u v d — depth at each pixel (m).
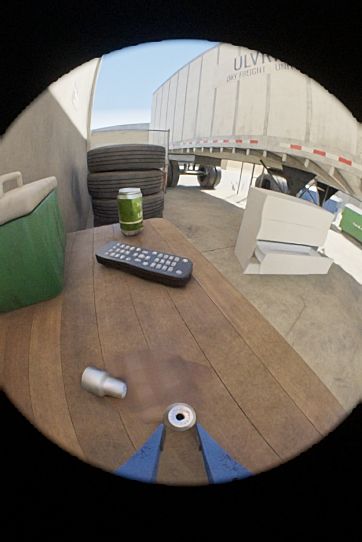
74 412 0.098
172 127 3.447
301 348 0.933
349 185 1.401
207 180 5.727
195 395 0.141
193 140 2.839
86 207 2.584
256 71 0.991
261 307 1.279
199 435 0.069
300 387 0.136
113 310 0.227
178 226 2.519
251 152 1.856
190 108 2.561
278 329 1.091
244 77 1.209
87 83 1.212
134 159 1.369
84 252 0.346
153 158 1.493
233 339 0.204
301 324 1.119
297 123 1.061
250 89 1.282
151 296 0.259
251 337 0.207
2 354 0.108
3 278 0.147
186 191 5.014
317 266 1.331
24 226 0.146
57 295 0.231
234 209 3.710
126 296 0.254
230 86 1.508
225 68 1.327
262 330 0.217
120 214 0.390
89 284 0.265
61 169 0.972
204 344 0.197
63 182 1.063
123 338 0.192
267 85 1.040
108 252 0.304
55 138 0.696
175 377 0.157
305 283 1.582
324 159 0.998
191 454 0.082
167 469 0.064
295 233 1.380
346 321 1.089
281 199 1.182
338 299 1.363
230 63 1.182
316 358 0.840
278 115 1.202
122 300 0.246
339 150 0.804
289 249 1.626
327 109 0.650
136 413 0.117
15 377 0.094
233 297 0.271
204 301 0.260
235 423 0.112
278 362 0.172
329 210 4.351
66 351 0.158
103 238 0.407
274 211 1.248
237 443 0.091
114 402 0.123
